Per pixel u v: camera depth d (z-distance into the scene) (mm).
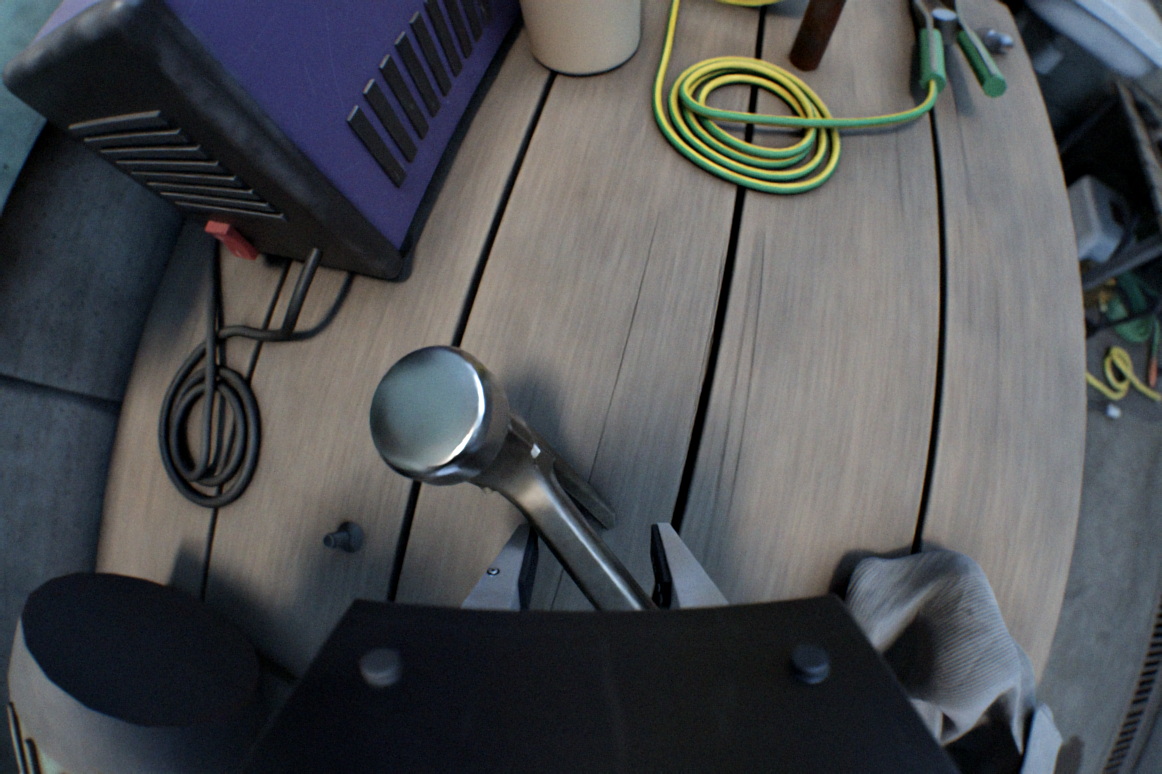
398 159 199
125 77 79
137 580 167
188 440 233
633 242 235
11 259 144
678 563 128
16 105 101
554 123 253
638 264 233
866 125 225
